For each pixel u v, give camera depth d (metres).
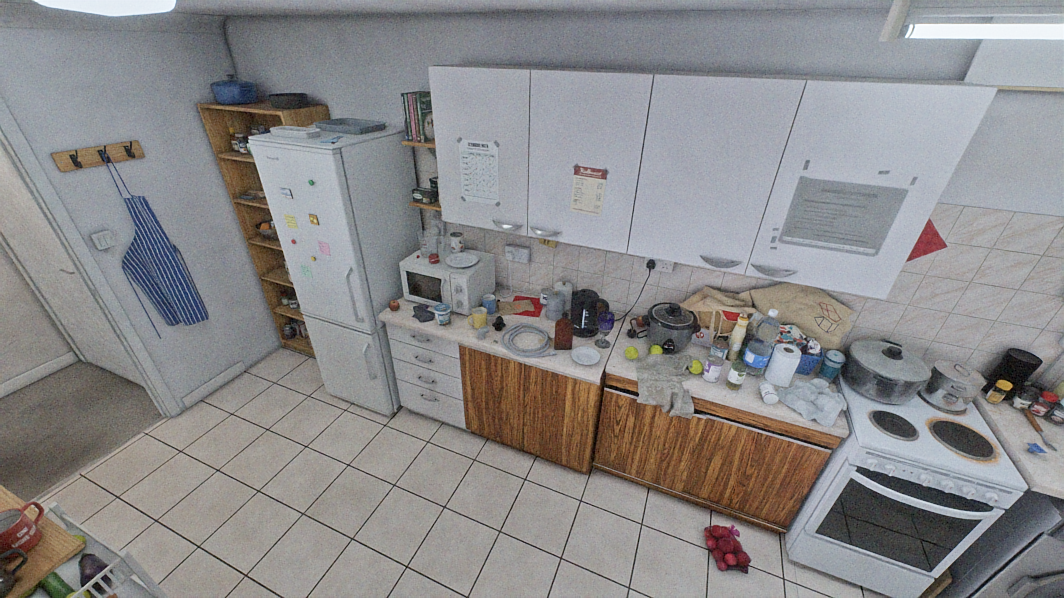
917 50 1.499
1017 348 1.800
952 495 1.608
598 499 2.396
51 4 0.908
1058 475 1.497
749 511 2.188
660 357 2.102
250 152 2.713
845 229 1.568
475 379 2.427
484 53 2.090
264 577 2.025
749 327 2.105
